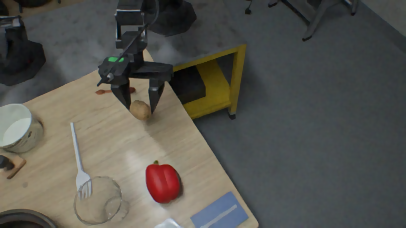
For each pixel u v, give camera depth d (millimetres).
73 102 781
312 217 1427
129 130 739
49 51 1079
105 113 763
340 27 2024
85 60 1056
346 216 1427
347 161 1561
